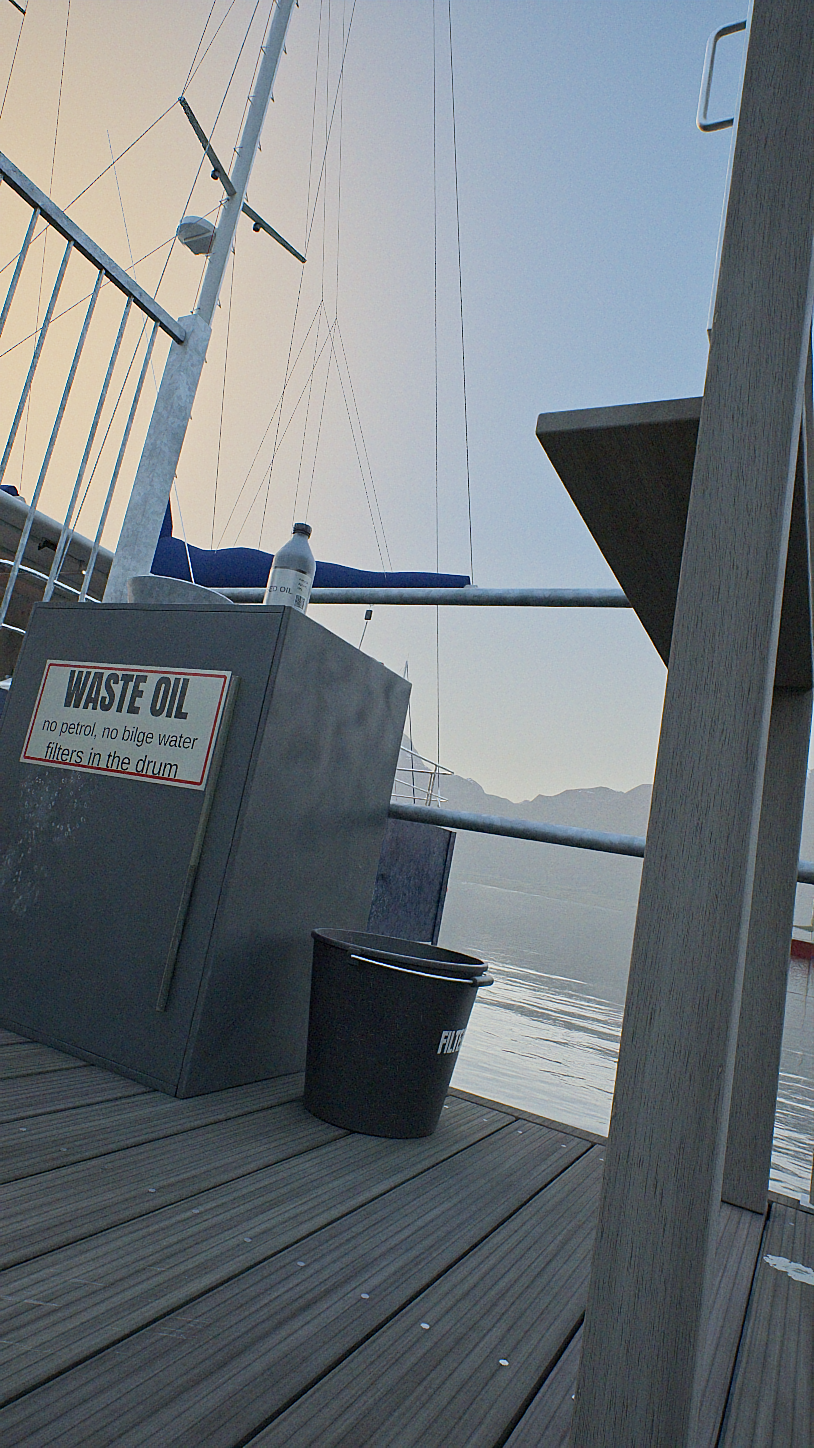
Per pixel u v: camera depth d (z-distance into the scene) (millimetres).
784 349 637
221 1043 1371
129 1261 796
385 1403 658
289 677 1461
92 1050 1399
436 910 9189
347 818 1671
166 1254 822
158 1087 1320
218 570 9103
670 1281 516
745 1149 1303
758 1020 1340
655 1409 503
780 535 604
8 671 9133
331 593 2111
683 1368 501
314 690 1533
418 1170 1189
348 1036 1316
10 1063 1315
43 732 1659
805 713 1425
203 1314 732
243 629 1487
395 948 1607
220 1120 1245
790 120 685
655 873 582
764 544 606
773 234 666
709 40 840
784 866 1380
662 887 577
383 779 1791
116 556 2446
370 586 8217
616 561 1061
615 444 794
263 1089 1433
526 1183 1216
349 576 8393
